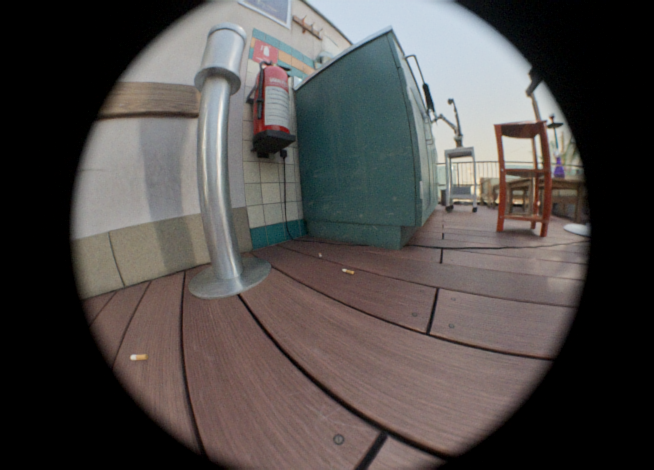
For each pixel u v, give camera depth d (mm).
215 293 275
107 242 188
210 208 306
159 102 237
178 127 328
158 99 230
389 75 354
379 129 442
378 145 461
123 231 232
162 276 337
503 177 483
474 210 1330
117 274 210
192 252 424
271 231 688
